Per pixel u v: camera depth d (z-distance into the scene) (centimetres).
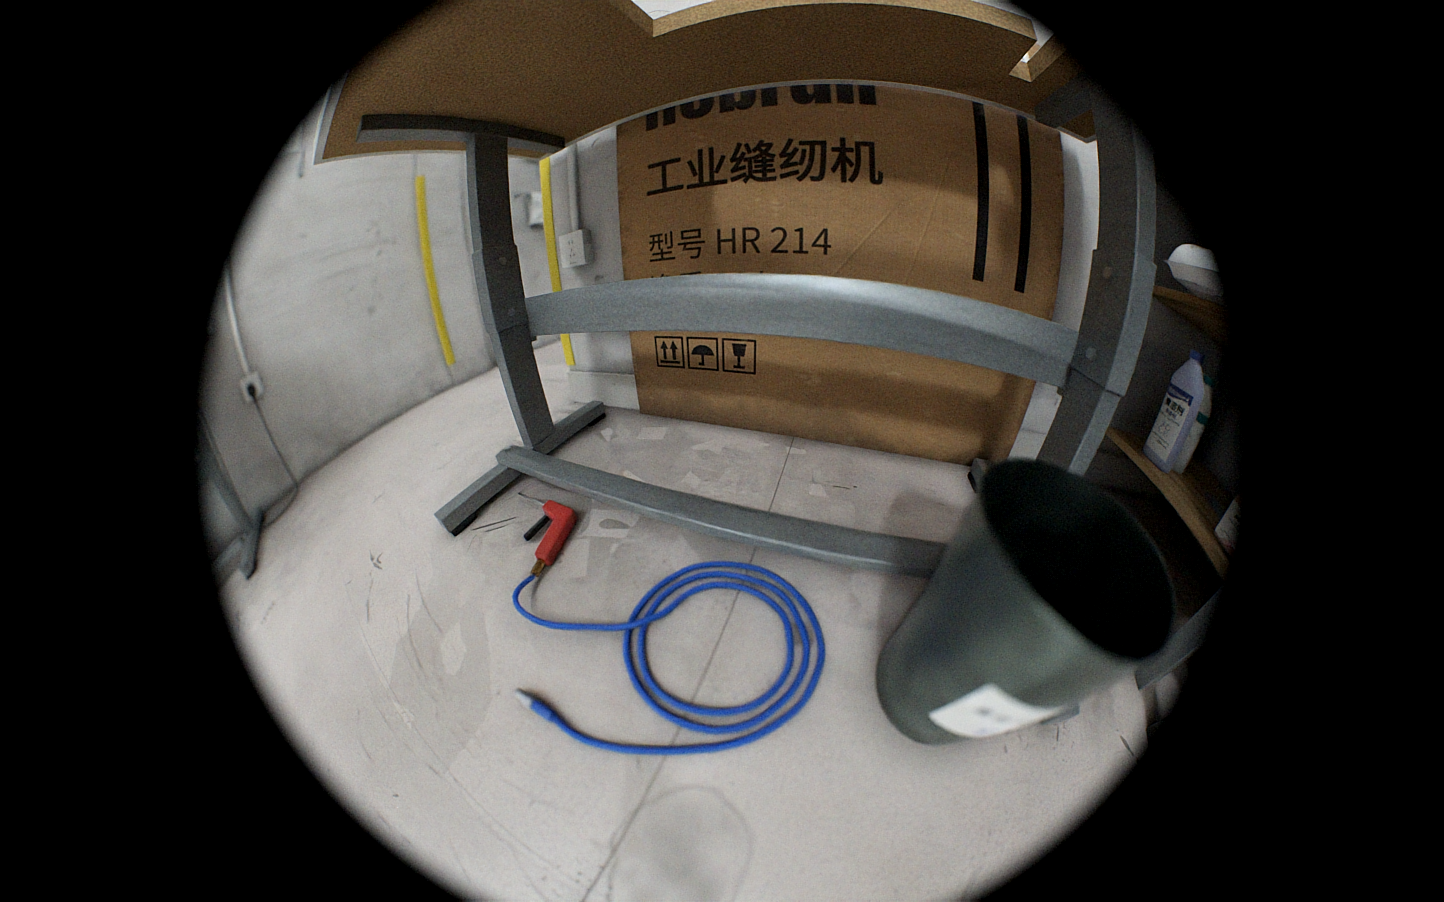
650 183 50.1
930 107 25.5
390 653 21.1
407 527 42.2
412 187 66.9
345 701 11.8
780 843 11.5
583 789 15.3
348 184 37.9
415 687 18.9
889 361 52.6
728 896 7.0
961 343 29.1
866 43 16.1
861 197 39.9
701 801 15.5
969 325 27.7
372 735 10.6
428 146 24.2
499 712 20.2
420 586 31.9
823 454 61.9
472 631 28.0
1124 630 7.0
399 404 95.9
